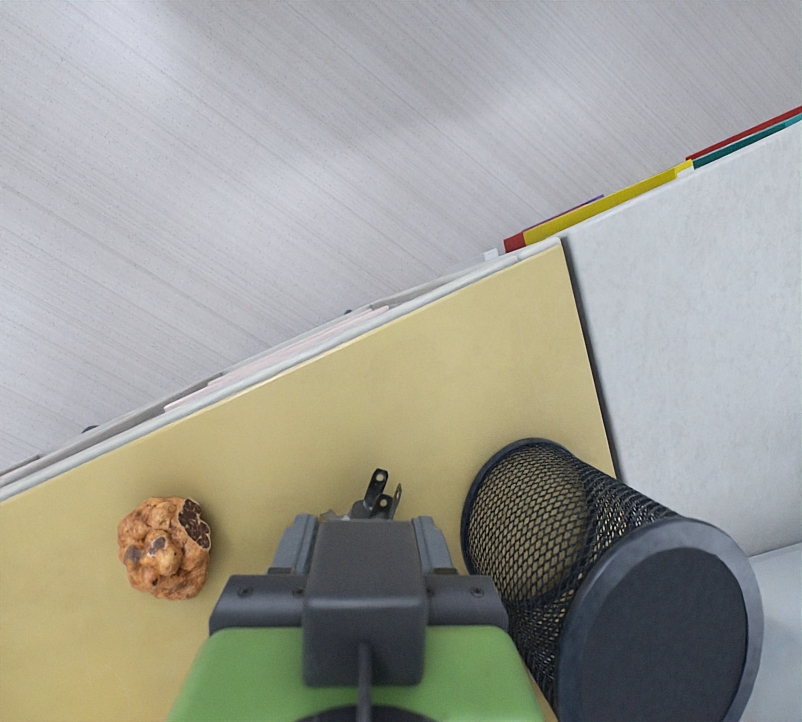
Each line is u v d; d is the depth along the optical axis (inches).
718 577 5.63
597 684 5.35
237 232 40.12
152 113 37.65
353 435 8.33
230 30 38.39
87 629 7.58
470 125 44.11
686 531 5.41
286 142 40.33
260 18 38.84
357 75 41.18
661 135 49.22
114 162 37.36
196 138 38.61
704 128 50.41
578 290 9.45
